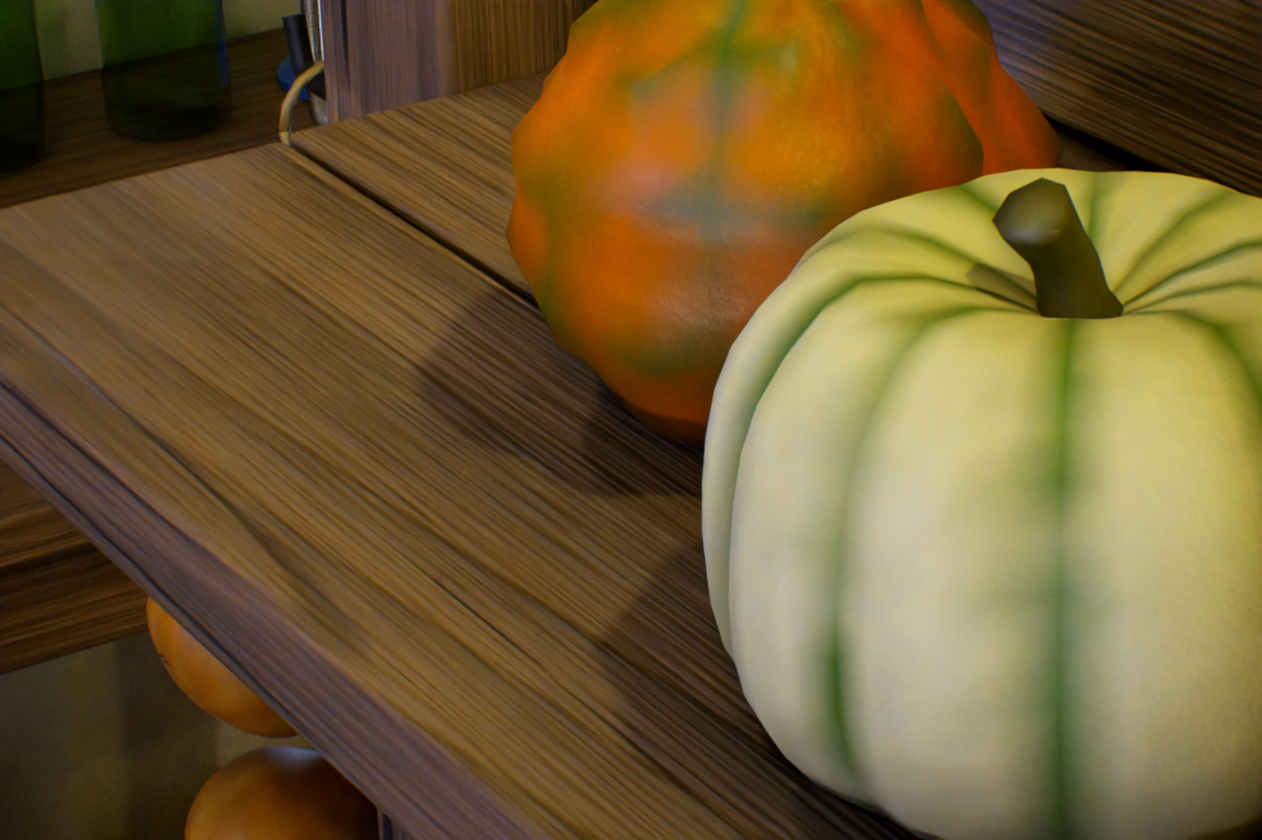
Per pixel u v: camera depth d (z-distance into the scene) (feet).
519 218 2.033
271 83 8.381
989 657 1.572
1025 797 1.601
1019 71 2.323
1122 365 1.575
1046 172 1.784
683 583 1.916
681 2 1.930
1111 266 1.719
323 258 2.329
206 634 2.006
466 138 2.512
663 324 1.934
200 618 2.008
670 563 1.937
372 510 2.006
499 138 2.509
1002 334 1.603
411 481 2.036
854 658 1.611
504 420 2.103
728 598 1.731
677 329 1.933
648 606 1.895
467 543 1.966
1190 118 2.184
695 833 1.694
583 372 2.158
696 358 1.938
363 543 1.971
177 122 8.175
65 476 2.144
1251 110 2.133
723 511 1.719
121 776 9.242
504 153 2.483
